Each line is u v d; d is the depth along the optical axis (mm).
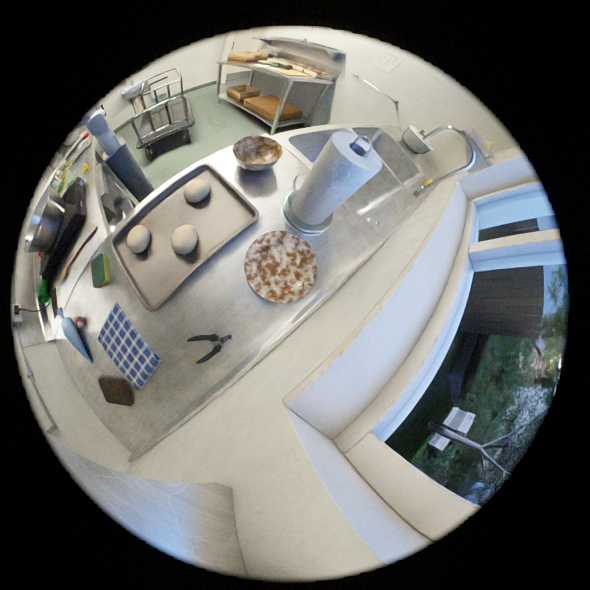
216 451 178
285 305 476
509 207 216
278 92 1029
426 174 749
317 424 213
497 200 260
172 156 1073
